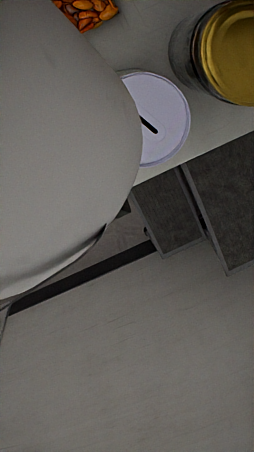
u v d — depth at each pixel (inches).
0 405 41.57
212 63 9.76
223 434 26.71
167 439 28.72
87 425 33.79
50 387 40.81
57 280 61.45
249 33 9.37
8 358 49.36
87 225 2.40
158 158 12.54
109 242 58.75
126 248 59.43
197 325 38.82
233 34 9.39
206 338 36.65
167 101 11.67
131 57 14.58
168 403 32.00
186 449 27.07
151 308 44.88
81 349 44.30
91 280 56.89
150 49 14.45
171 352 37.31
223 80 9.99
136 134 2.49
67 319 51.11
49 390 40.44
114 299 50.05
